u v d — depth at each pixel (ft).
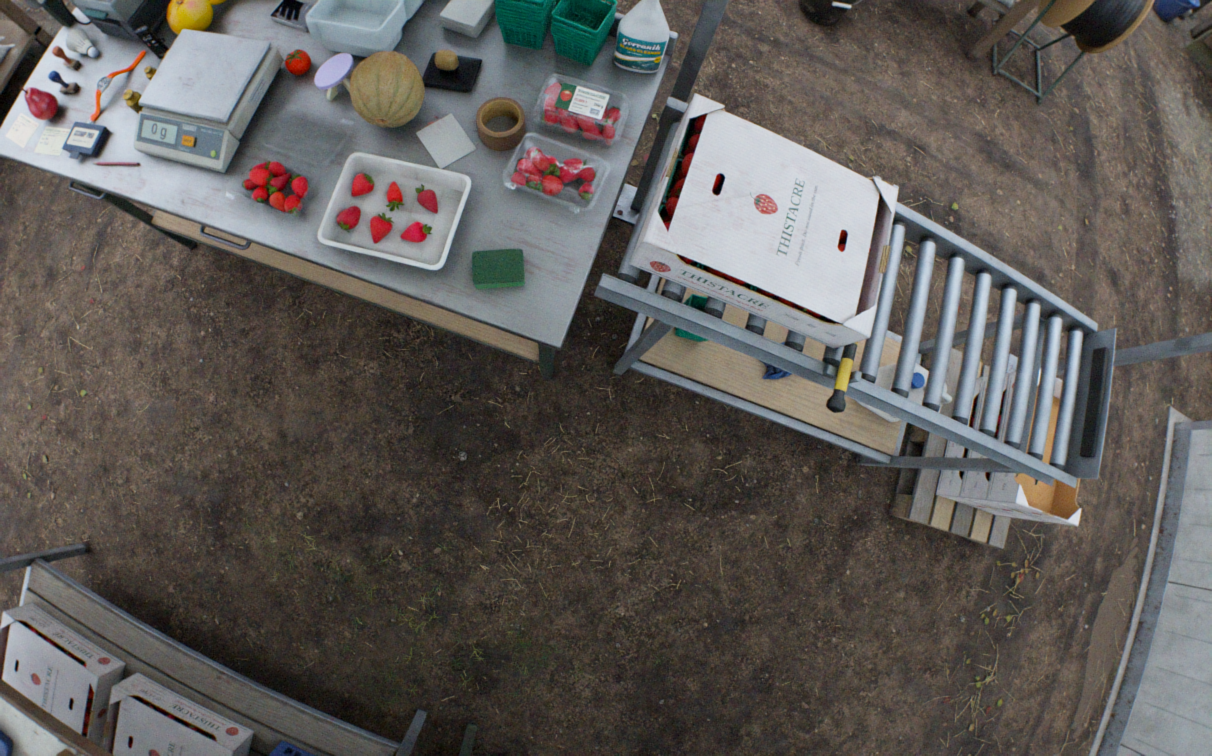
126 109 3.059
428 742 5.292
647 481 5.815
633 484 5.799
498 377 5.845
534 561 5.630
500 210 3.135
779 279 2.855
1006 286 3.525
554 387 5.870
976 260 3.475
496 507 5.675
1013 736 5.714
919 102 6.744
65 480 5.303
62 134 3.002
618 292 3.102
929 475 5.601
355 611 5.431
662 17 2.844
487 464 5.724
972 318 3.469
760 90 6.532
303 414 5.646
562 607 5.592
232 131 2.926
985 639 5.848
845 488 5.958
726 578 5.746
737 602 5.723
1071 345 3.563
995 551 6.006
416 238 2.963
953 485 5.324
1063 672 5.859
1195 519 5.654
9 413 5.321
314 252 3.030
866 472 5.998
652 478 5.823
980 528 5.572
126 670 4.260
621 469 5.810
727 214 2.862
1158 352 4.139
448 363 5.828
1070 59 7.263
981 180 6.665
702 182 2.867
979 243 6.522
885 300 3.339
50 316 5.523
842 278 2.897
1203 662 4.755
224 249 4.982
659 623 5.636
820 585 5.803
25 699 2.595
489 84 3.238
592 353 5.940
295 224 3.042
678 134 2.980
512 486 5.715
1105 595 6.057
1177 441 6.335
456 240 3.095
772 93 6.542
